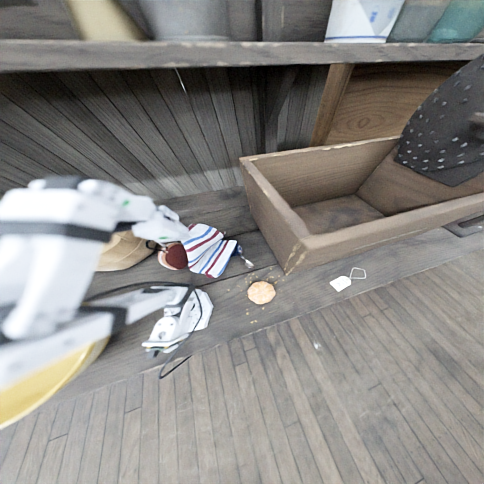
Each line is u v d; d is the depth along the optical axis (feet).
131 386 2.443
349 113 1.503
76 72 0.829
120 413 2.260
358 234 0.504
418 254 1.219
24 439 2.111
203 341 0.858
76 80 0.853
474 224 1.284
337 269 1.139
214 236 1.053
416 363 2.604
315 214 1.476
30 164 1.137
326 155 1.019
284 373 2.532
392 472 1.929
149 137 1.204
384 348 2.738
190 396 2.368
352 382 2.458
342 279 1.086
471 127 0.682
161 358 0.811
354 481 1.890
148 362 0.801
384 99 1.477
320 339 2.829
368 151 1.107
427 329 2.922
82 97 0.916
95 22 0.513
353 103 1.423
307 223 1.399
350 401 2.324
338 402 2.318
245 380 2.480
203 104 1.115
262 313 0.949
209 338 0.867
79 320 0.361
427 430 2.142
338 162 1.120
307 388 2.417
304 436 2.115
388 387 2.419
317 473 1.928
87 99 0.929
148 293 0.623
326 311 3.135
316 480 1.896
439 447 2.049
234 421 2.204
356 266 1.154
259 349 2.739
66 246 0.315
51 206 0.309
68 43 0.492
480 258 3.918
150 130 1.164
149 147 1.269
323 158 1.037
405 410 2.263
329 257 0.829
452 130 0.804
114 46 0.521
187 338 0.829
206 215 1.528
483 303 3.218
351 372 2.535
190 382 2.469
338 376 2.505
